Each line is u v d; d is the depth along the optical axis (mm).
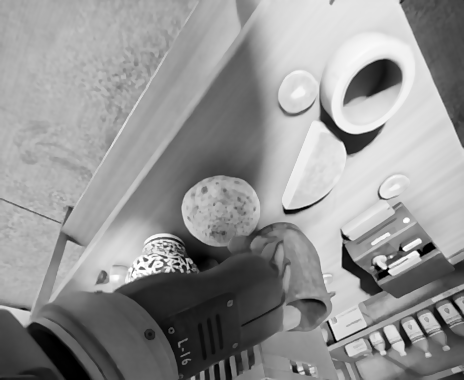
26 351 81
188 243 558
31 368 76
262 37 324
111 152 1070
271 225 543
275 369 606
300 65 351
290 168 460
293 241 499
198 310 127
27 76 1012
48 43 952
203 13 805
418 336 1685
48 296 1121
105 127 1177
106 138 1211
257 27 317
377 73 370
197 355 130
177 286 128
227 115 384
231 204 394
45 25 917
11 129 1135
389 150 460
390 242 545
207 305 130
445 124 439
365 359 2285
